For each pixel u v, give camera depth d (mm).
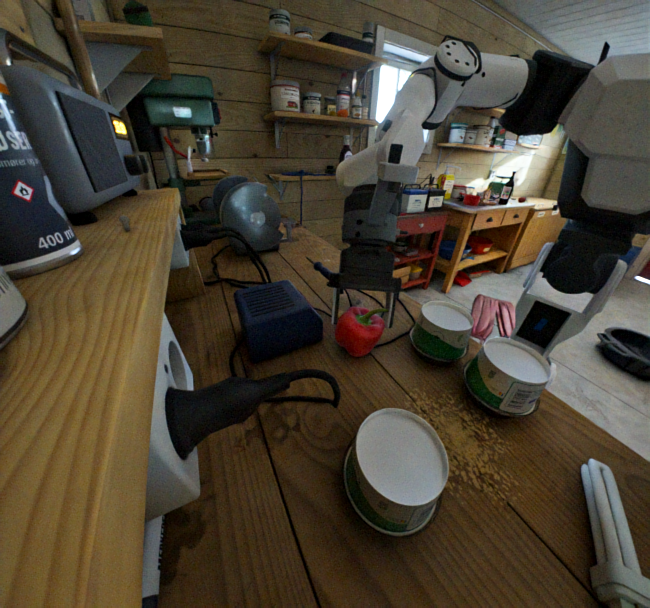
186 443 112
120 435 56
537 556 186
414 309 521
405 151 325
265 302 376
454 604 164
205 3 984
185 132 1198
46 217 125
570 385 1389
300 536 202
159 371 115
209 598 165
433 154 2061
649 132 333
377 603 166
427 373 368
